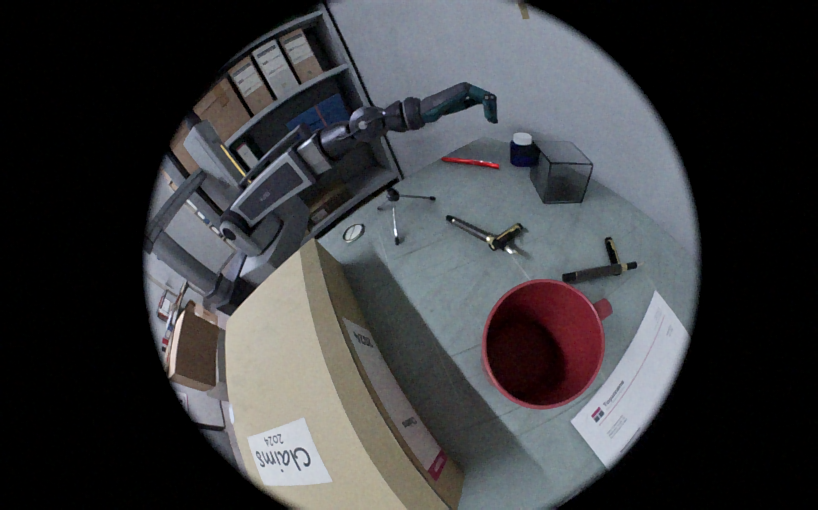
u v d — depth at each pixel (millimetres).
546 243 228
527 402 78
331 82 792
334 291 204
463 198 317
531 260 222
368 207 380
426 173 393
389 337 219
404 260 277
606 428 86
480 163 352
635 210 200
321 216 1103
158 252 200
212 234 2247
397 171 1175
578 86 169
